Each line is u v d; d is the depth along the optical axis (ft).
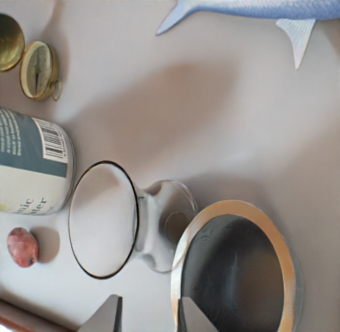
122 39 1.475
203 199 1.275
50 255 1.553
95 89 1.516
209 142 1.282
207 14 1.322
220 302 1.168
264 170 1.192
